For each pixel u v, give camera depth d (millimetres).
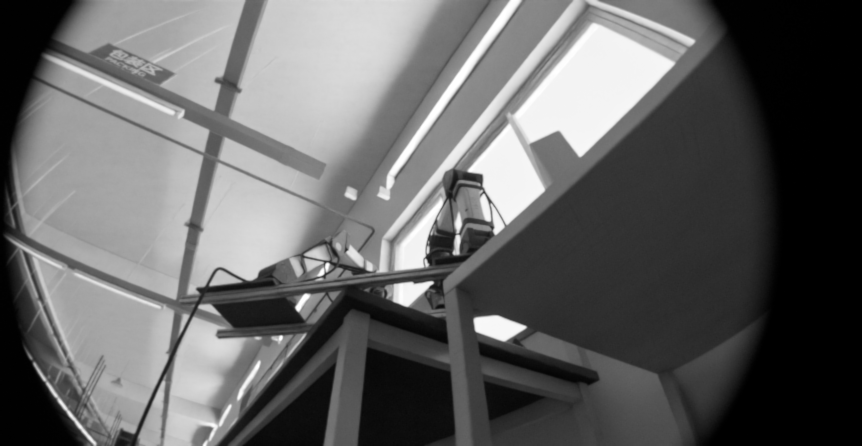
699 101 300
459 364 423
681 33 1061
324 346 730
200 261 6272
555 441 925
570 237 431
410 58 3746
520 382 743
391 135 4395
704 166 349
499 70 2404
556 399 885
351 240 4341
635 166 356
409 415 1040
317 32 3585
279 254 6037
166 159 4748
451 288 514
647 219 406
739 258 449
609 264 464
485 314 699
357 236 4142
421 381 858
